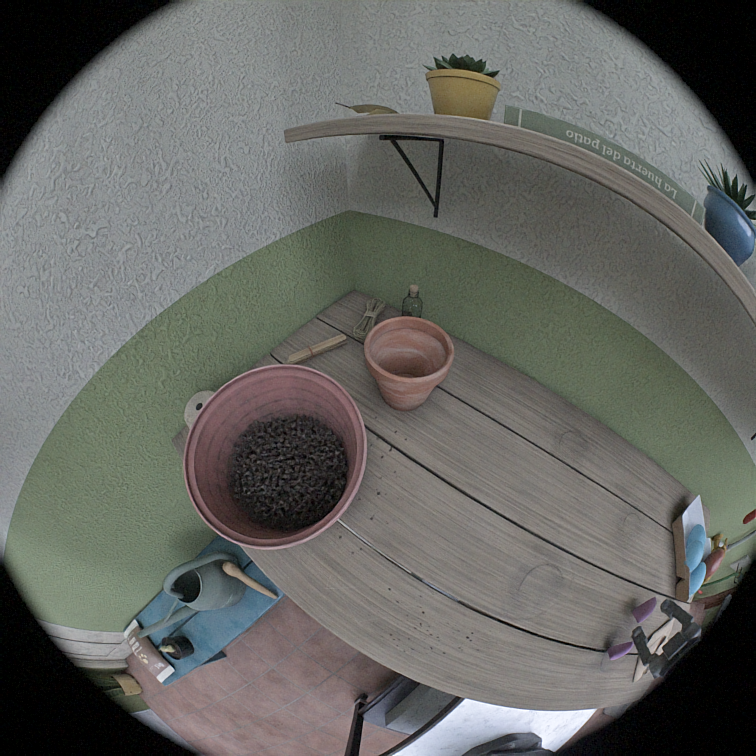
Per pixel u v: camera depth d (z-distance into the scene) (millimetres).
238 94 174
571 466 338
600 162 90
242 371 483
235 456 331
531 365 453
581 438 365
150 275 246
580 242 258
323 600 239
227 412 325
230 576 463
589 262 266
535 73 118
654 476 284
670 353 221
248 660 533
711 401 164
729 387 120
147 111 97
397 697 373
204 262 311
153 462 360
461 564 267
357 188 438
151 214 202
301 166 343
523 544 272
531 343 425
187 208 242
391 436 390
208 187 248
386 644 198
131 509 324
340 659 606
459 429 394
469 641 190
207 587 373
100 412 238
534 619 193
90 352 201
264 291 437
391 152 342
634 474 301
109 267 185
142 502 350
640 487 281
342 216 487
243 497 296
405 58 186
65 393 172
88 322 185
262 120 234
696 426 205
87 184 96
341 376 463
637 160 71
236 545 594
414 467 359
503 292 403
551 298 346
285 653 600
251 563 564
